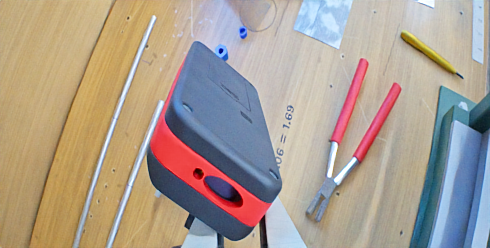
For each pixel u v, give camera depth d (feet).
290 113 1.657
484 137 1.213
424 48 1.587
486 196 1.108
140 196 1.673
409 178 1.484
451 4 1.660
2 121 1.420
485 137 1.201
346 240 1.469
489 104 1.118
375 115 1.586
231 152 0.404
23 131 1.590
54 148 1.879
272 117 1.667
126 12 1.977
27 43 1.478
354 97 1.577
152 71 1.838
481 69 1.539
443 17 1.649
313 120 1.631
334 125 1.608
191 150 0.397
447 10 1.655
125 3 1.997
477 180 1.189
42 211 1.746
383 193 1.491
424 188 1.436
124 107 1.813
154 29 1.906
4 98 1.404
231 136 0.433
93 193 1.719
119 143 1.765
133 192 1.684
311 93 1.665
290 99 1.674
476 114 1.246
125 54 1.899
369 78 1.636
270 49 1.757
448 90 1.523
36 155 1.730
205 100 0.466
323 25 1.741
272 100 1.688
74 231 1.683
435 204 1.293
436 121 1.500
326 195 1.497
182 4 1.917
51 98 1.761
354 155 1.515
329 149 1.584
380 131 1.563
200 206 0.423
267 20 1.802
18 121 1.537
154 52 1.867
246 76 1.741
